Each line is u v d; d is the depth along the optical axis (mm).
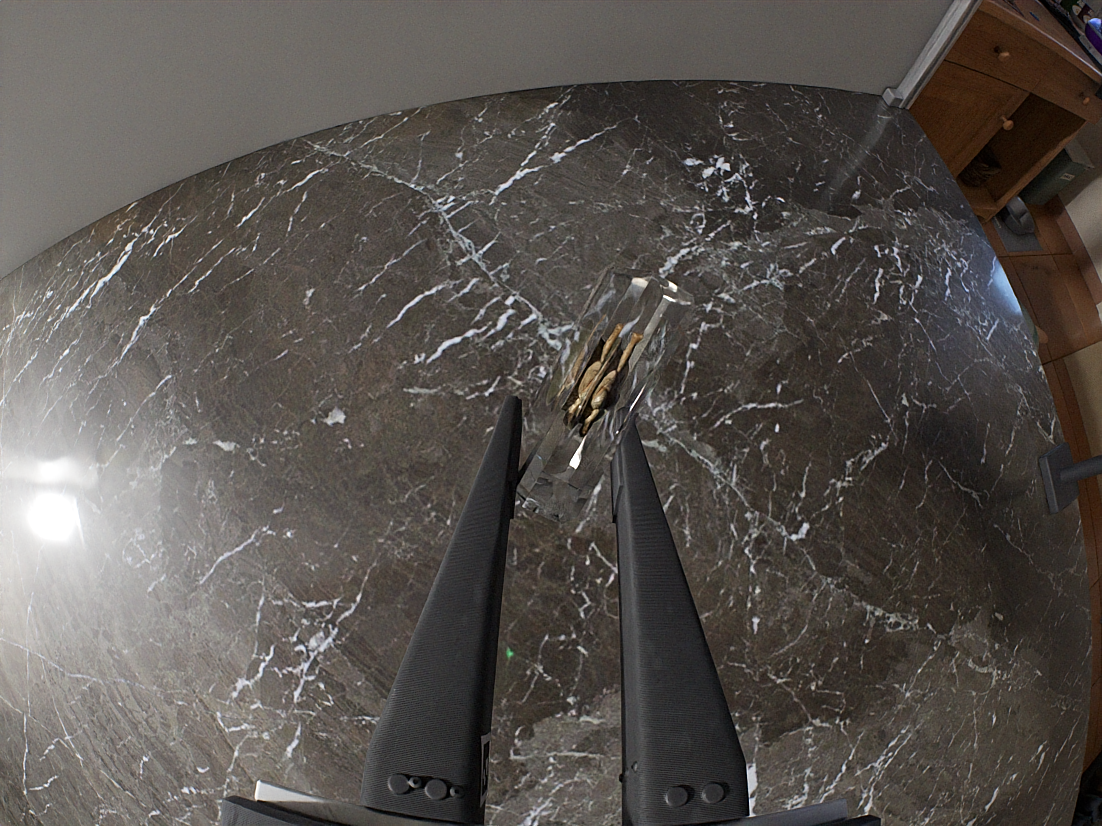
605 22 379
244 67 318
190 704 279
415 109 431
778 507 347
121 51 237
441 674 100
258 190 399
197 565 310
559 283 385
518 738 296
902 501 353
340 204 396
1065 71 578
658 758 87
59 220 354
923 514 351
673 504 344
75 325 353
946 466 364
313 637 305
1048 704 300
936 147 916
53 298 360
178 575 306
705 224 409
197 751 268
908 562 340
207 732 274
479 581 117
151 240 381
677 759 87
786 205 423
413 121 426
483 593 115
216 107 343
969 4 307
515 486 155
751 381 372
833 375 379
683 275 393
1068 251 1433
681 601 115
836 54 431
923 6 344
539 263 389
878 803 281
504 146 421
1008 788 274
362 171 407
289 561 318
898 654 319
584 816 281
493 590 117
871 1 351
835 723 304
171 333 357
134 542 308
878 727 302
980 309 413
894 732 300
